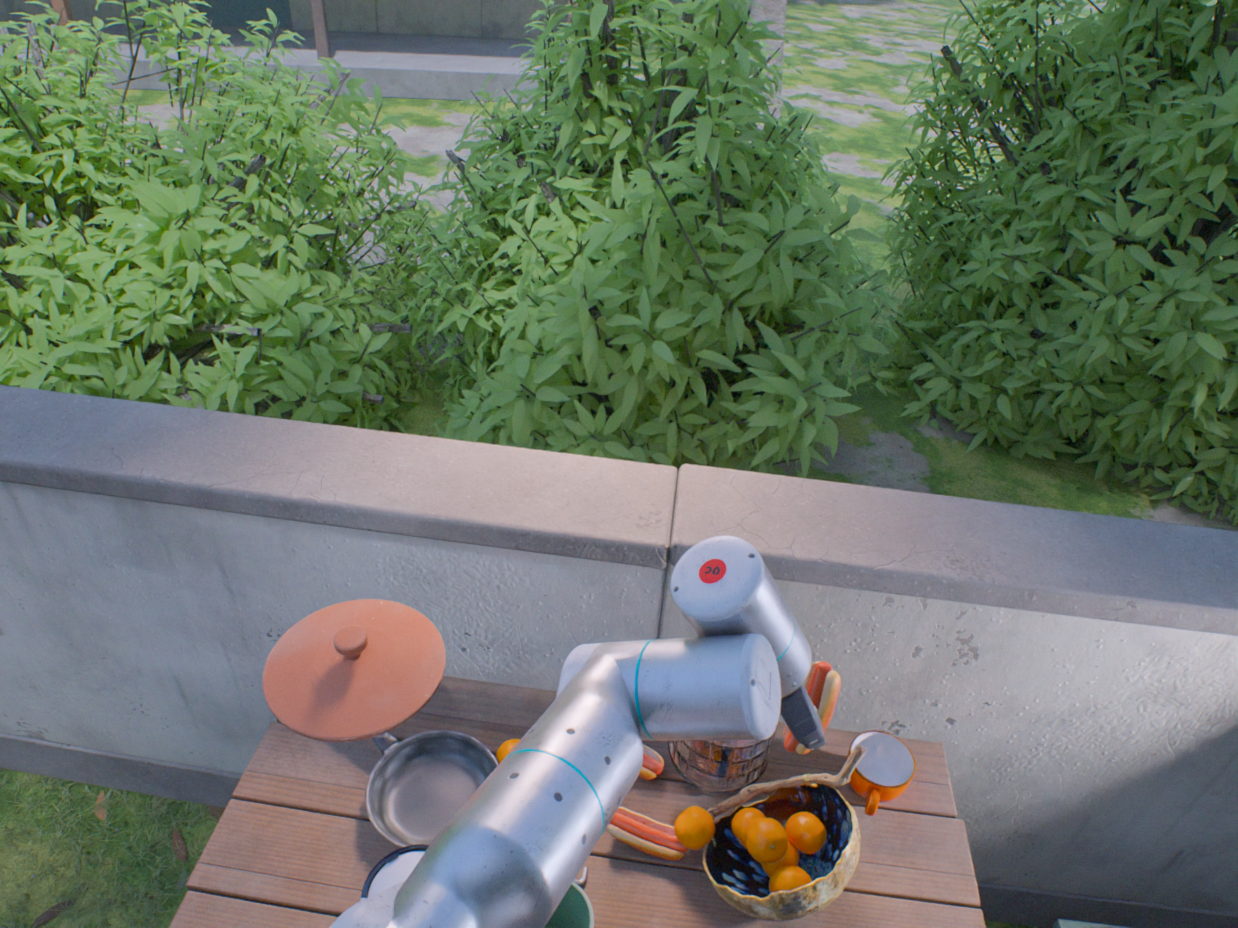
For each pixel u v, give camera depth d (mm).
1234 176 2606
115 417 1543
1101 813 1666
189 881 1180
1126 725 1504
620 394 2553
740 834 1224
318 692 1047
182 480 1413
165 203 2667
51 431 1497
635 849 1266
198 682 1768
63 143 2883
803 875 1158
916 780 1389
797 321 2913
